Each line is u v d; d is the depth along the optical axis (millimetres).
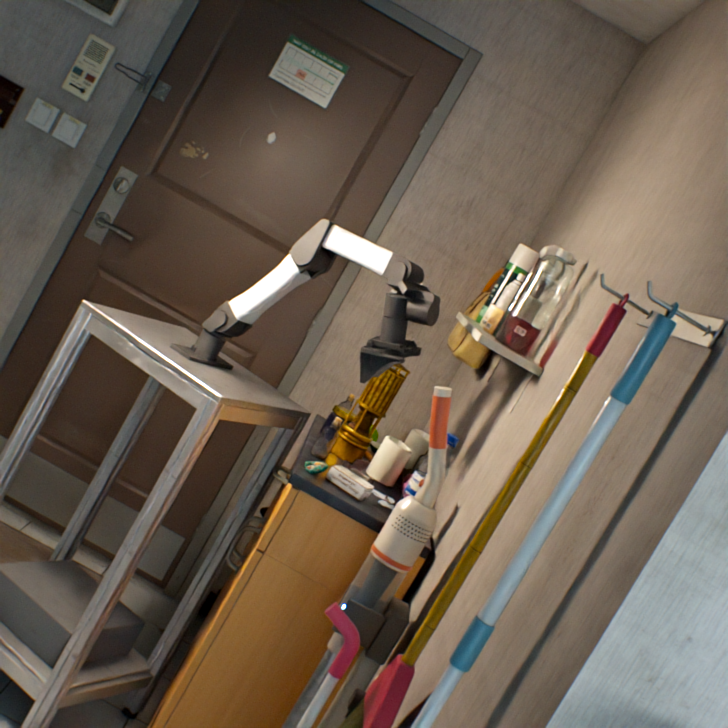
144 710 2957
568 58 3573
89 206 3645
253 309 2637
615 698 1201
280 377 3690
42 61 3587
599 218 2643
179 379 2469
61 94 3597
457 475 2598
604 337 1694
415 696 1833
